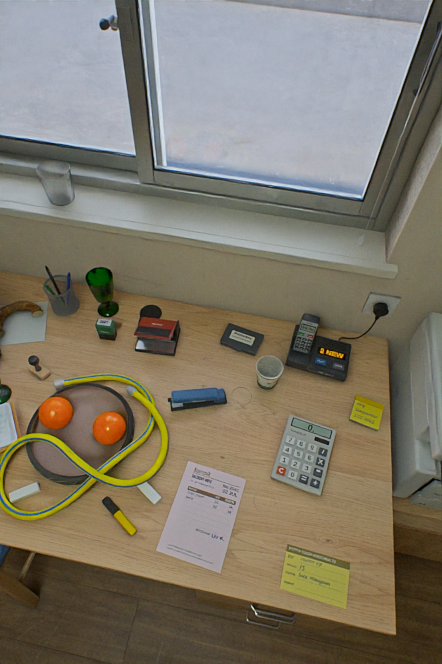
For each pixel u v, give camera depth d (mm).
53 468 1052
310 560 972
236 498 1044
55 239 1295
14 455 1087
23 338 1287
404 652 1490
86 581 1578
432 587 1605
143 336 1206
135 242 1240
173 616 1526
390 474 1092
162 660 1454
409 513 1197
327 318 1339
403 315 1264
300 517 1026
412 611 1560
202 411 1173
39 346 1274
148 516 1015
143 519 1011
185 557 968
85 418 1130
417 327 1293
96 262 1341
